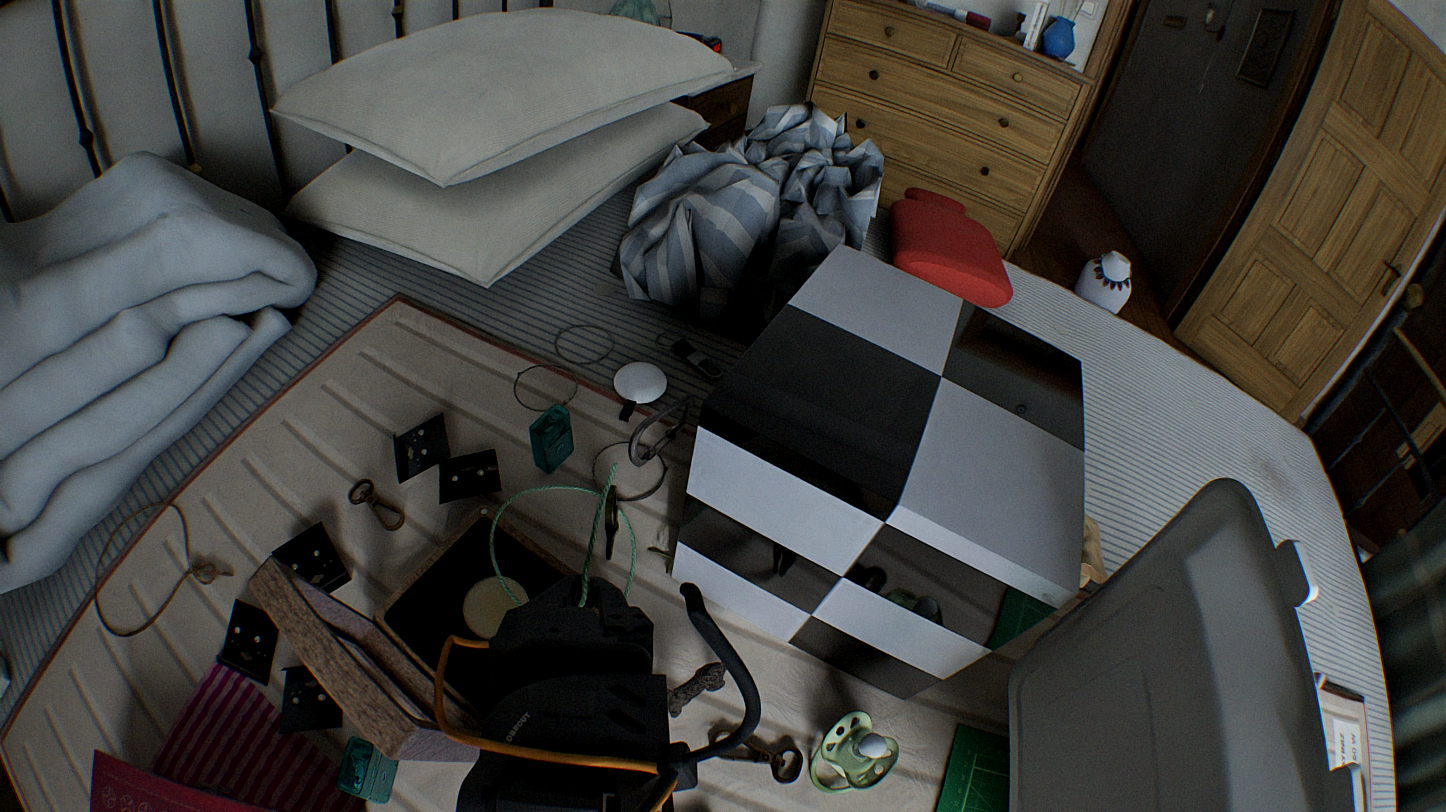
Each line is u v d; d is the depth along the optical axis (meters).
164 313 0.314
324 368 0.457
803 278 0.522
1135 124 3.027
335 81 0.454
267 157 0.571
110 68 0.268
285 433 0.397
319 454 0.392
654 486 0.429
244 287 0.387
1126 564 0.220
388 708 0.169
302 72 0.554
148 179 0.291
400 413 0.438
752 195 0.513
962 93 1.556
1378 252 1.024
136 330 0.283
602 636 0.190
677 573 0.367
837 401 0.254
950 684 0.338
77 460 0.237
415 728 0.168
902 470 0.229
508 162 0.485
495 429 0.444
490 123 0.435
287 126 0.579
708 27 1.684
